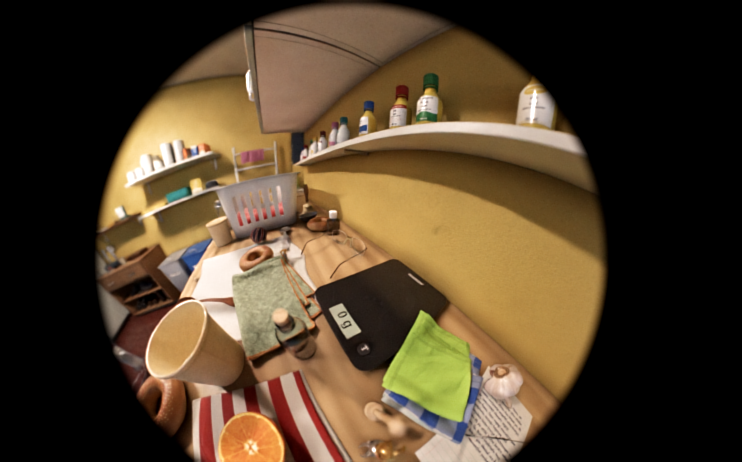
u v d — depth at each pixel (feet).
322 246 1.324
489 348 0.449
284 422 0.248
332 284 0.838
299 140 2.490
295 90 0.753
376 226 1.317
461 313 0.689
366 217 1.415
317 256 1.182
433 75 0.236
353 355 0.488
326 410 0.320
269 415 0.256
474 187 0.480
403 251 1.098
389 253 1.261
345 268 1.063
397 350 0.502
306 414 0.290
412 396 0.317
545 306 0.238
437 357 0.459
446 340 0.540
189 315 0.318
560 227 0.165
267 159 3.798
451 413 0.228
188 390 0.193
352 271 1.037
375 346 0.523
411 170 0.782
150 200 1.564
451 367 0.403
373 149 0.899
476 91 0.215
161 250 2.414
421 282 0.866
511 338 0.386
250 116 2.497
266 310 0.636
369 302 0.734
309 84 0.692
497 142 0.199
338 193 1.797
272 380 0.379
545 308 0.237
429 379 0.381
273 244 1.332
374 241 1.415
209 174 2.785
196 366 0.181
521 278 0.355
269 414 0.259
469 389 0.294
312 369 0.463
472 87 0.214
